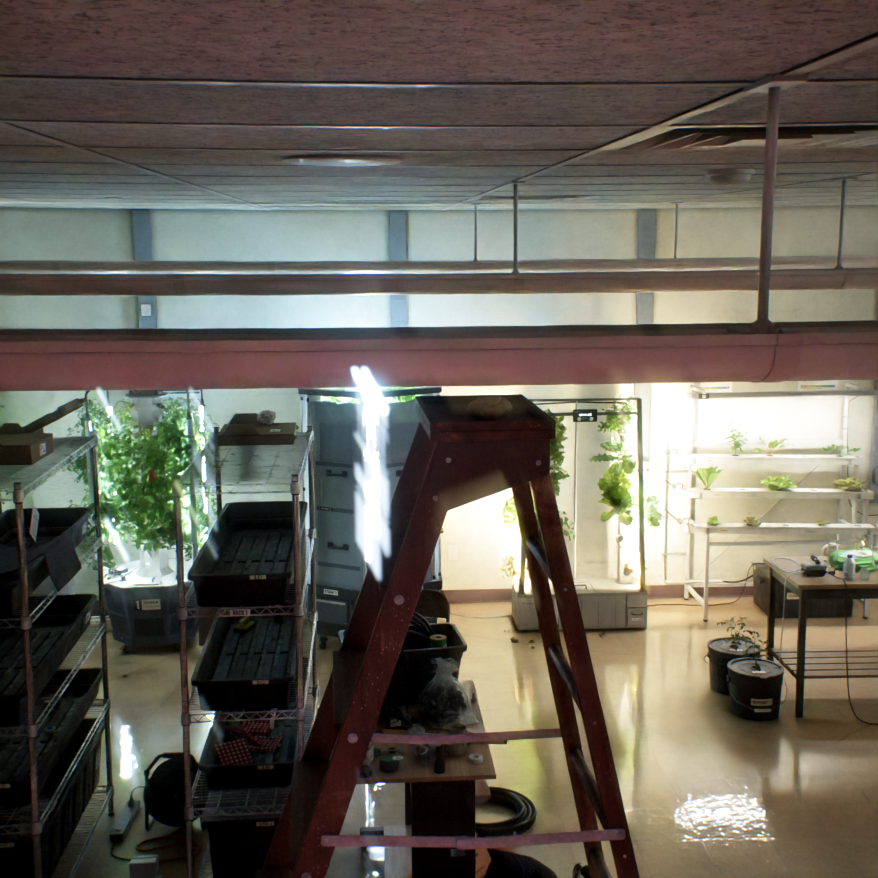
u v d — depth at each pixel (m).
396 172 3.765
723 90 1.748
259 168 3.564
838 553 7.188
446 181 4.367
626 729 6.751
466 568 9.048
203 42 1.298
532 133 2.407
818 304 8.890
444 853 4.565
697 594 8.859
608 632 8.392
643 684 7.423
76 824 5.392
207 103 1.873
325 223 8.541
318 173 3.823
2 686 4.844
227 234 8.508
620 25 1.203
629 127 2.265
